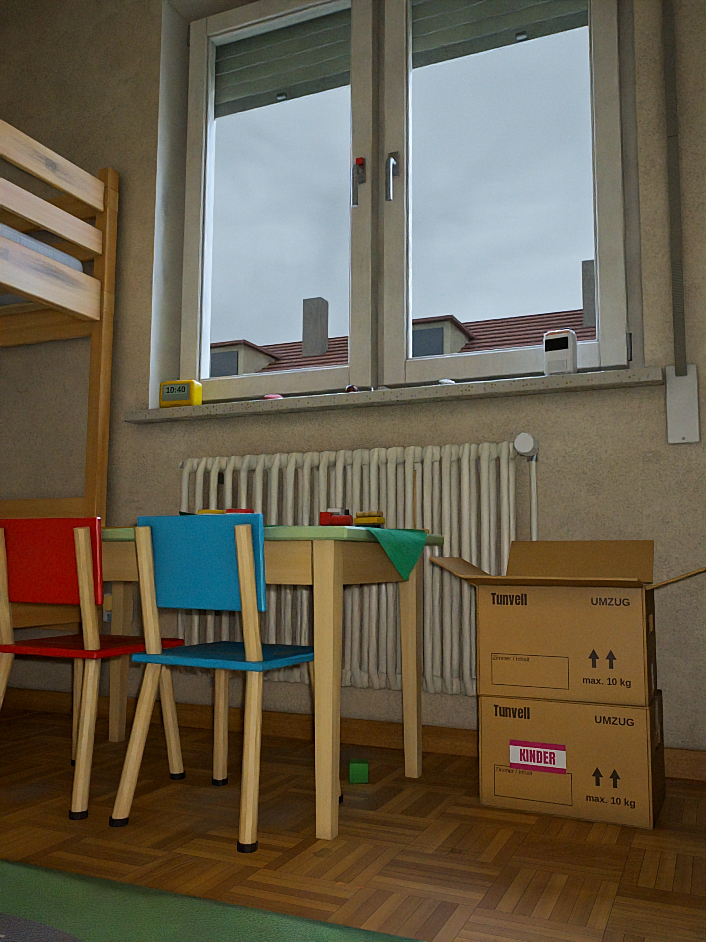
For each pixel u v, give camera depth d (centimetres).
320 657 134.4
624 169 201.0
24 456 252.6
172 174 249.9
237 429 222.2
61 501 237.7
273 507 203.6
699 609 171.5
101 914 100.2
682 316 175.8
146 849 125.8
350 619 199.3
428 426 200.0
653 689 150.1
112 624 202.5
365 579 149.7
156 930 96.1
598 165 197.8
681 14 185.4
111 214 241.7
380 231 226.4
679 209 180.0
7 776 167.3
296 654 143.0
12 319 253.1
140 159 245.8
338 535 130.9
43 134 263.3
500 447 184.1
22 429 254.1
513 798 146.7
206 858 122.2
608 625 143.2
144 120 246.7
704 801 153.0
